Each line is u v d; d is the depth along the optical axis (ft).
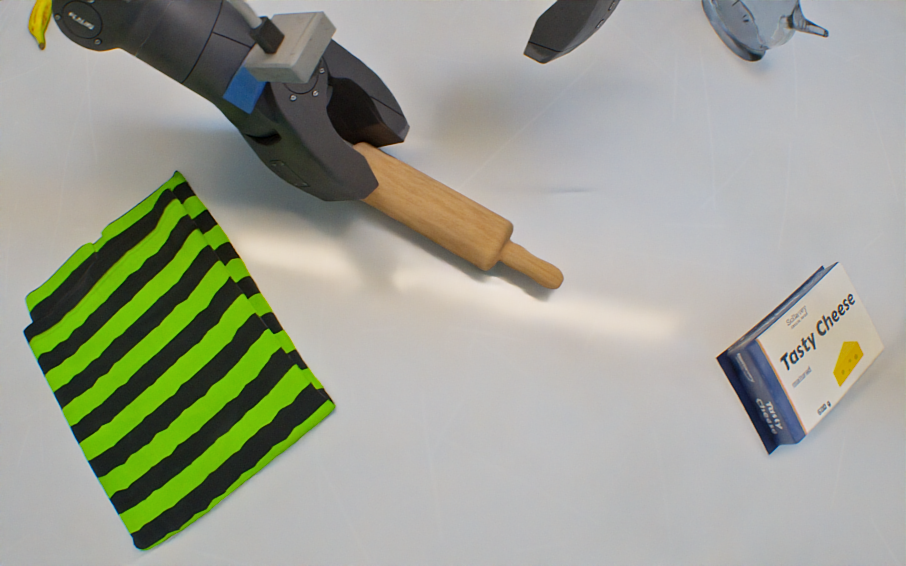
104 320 1.449
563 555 1.276
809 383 1.226
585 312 1.438
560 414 1.372
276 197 1.555
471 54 1.658
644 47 1.653
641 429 1.352
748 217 1.489
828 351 1.244
